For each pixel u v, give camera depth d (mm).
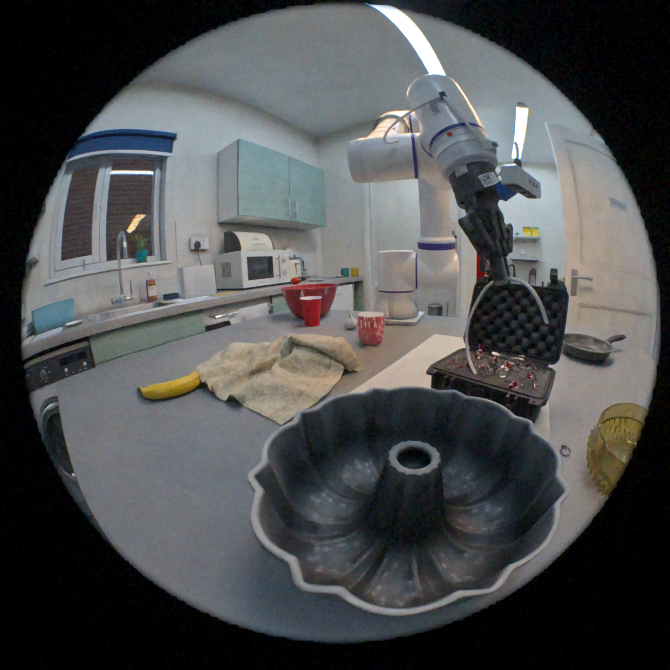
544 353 374
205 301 1199
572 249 1100
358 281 2702
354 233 2728
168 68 824
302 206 2203
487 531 163
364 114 2156
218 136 1625
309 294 1113
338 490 254
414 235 4034
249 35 799
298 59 1222
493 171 281
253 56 1086
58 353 587
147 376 562
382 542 170
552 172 2561
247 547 175
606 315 1034
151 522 173
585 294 1103
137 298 1340
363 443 299
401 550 161
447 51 990
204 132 1508
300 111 2043
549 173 2596
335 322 1107
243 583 132
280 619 95
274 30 805
